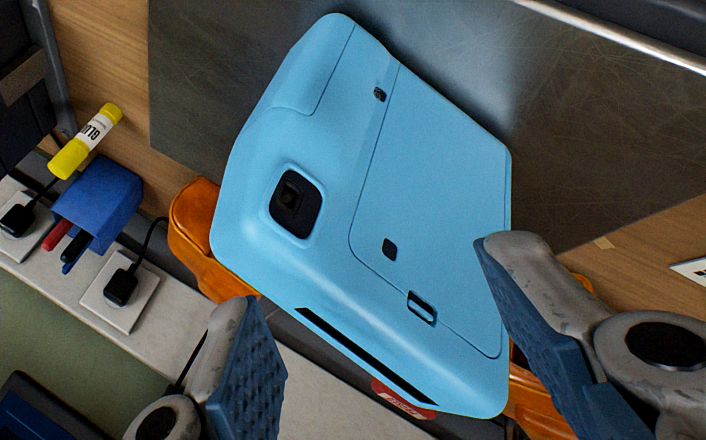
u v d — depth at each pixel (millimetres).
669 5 153
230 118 308
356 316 129
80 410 533
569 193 212
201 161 372
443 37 189
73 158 428
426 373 130
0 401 376
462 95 204
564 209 220
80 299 574
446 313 139
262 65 255
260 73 261
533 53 175
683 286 273
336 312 130
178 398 82
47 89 507
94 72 450
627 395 54
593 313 65
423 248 149
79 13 391
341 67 174
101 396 546
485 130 203
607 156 189
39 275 586
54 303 607
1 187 660
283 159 142
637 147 180
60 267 597
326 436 517
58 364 561
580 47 165
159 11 267
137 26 362
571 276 74
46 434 366
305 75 165
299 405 534
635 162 185
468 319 142
